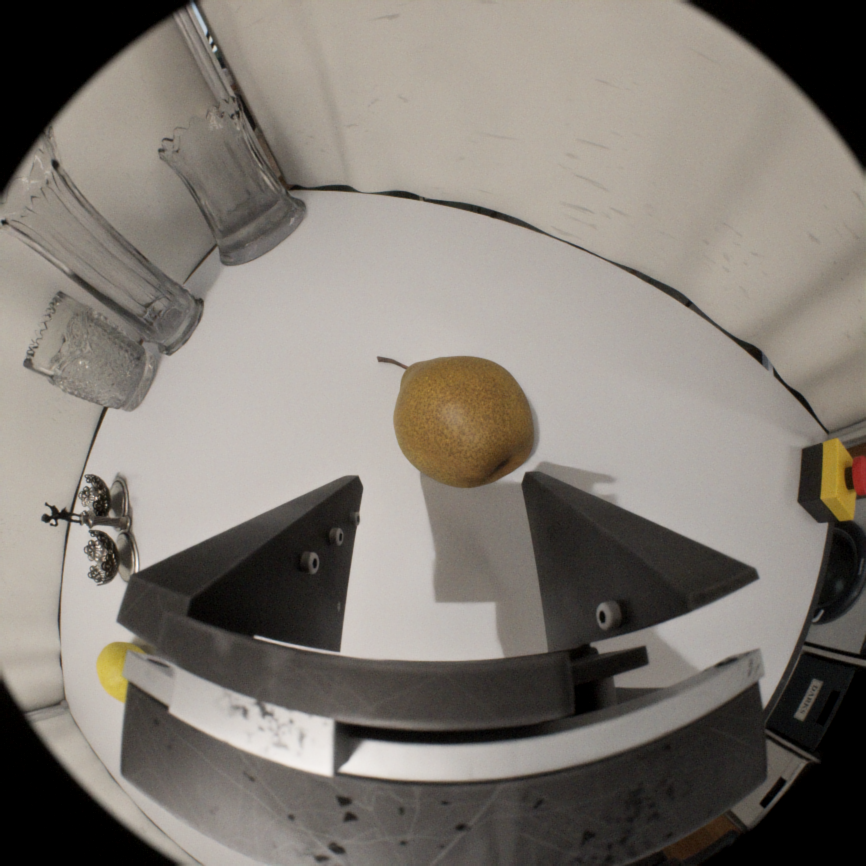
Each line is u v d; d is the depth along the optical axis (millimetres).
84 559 206
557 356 220
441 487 201
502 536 189
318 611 72
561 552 79
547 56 90
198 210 265
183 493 217
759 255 128
